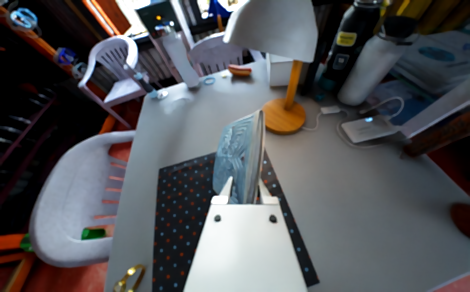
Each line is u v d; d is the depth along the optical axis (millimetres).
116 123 1706
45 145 1289
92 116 1592
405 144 343
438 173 291
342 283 224
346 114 426
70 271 849
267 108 457
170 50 466
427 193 274
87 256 340
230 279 65
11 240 647
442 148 942
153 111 582
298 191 324
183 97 604
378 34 296
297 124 403
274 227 95
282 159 375
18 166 976
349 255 244
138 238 314
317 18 1608
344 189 310
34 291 801
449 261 210
